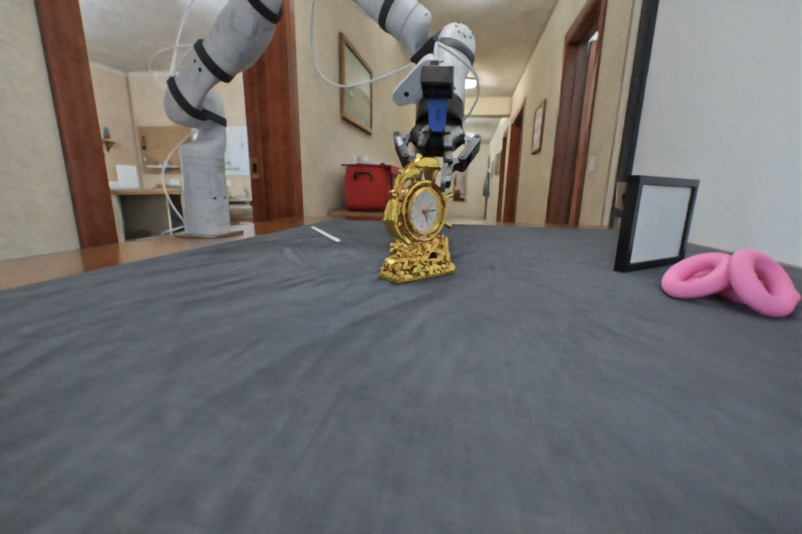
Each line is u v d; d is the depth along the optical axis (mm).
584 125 2731
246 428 173
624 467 154
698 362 253
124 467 148
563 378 227
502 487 142
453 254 664
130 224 3234
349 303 366
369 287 427
